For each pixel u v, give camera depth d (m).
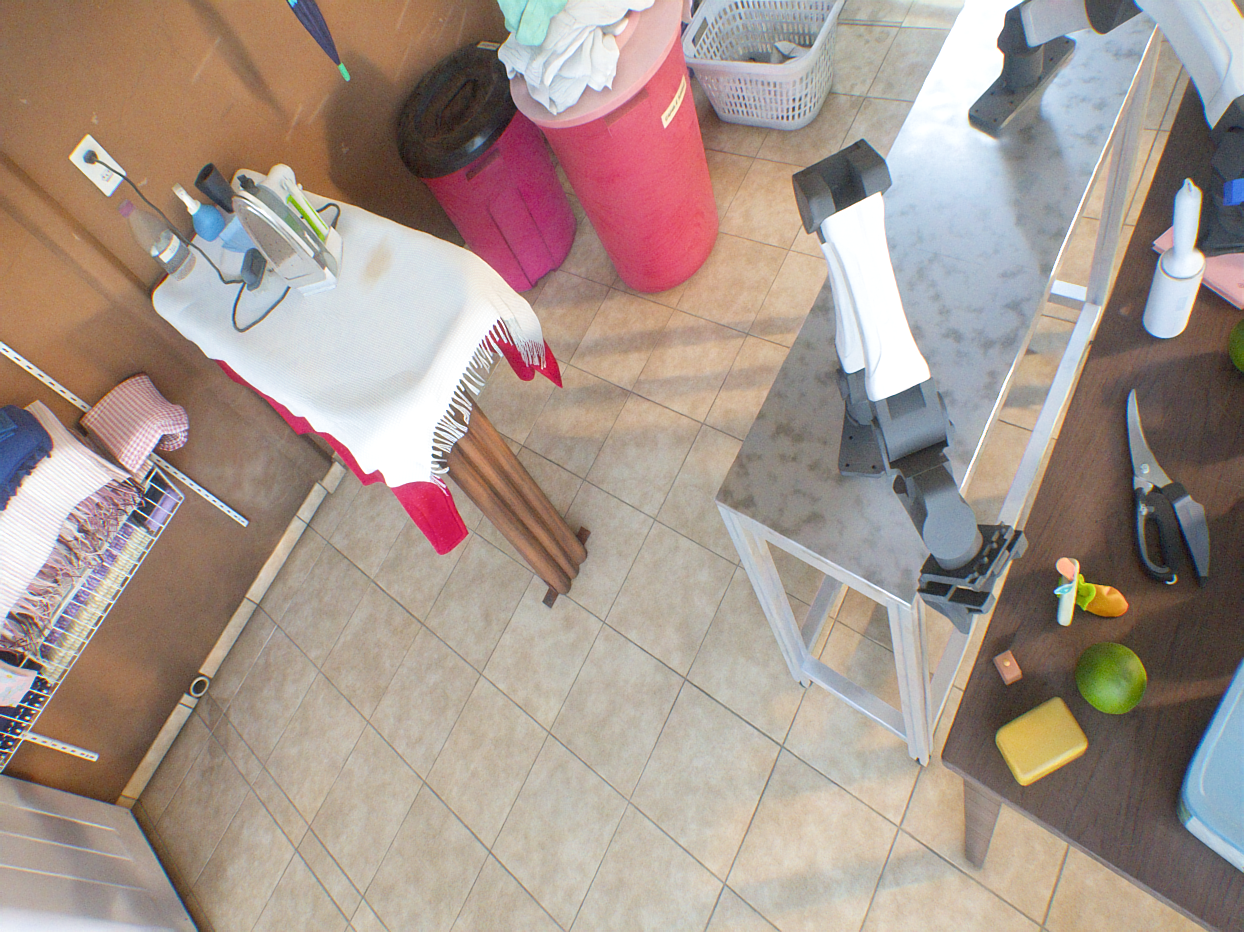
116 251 2.093
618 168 2.175
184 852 2.394
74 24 1.890
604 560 2.225
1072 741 0.884
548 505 2.038
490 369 2.777
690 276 2.555
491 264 2.792
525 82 2.168
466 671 2.255
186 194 2.036
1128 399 1.045
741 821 1.767
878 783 1.685
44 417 1.915
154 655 2.486
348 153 2.559
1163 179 1.173
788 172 2.594
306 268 1.714
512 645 2.228
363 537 2.671
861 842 1.649
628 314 2.613
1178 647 0.908
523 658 2.194
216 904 2.261
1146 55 1.277
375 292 1.699
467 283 1.564
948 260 1.231
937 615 1.786
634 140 2.116
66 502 1.851
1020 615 0.993
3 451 1.790
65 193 1.967
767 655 1.909
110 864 2.154
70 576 1.911
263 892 2.212
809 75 2.485
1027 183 1.232
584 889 1.845
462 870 1.993
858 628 1.847
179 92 2.112
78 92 1.933
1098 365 1.091
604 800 1.919
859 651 1.822
